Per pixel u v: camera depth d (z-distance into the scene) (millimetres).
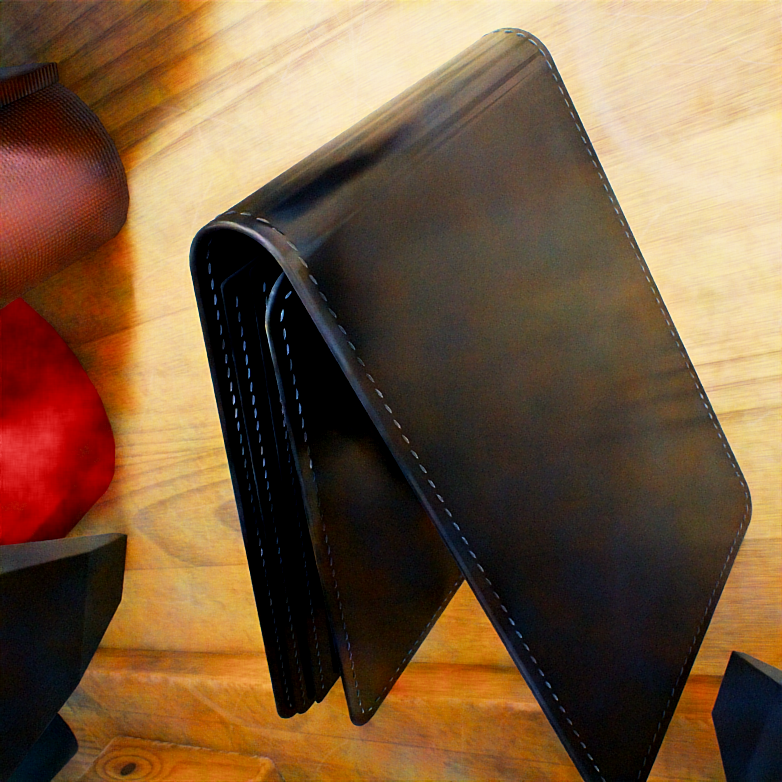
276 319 139
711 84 175
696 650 189
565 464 167
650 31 176
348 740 346
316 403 152
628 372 188
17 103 251
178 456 332
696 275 197
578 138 189
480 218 161
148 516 365
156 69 241
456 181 158
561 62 187
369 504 174
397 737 327
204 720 400
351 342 134
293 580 185
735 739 122
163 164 258
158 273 284
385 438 136
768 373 201
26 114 249
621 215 197
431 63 202
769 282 190
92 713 461
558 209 179
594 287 184
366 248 139
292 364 144
